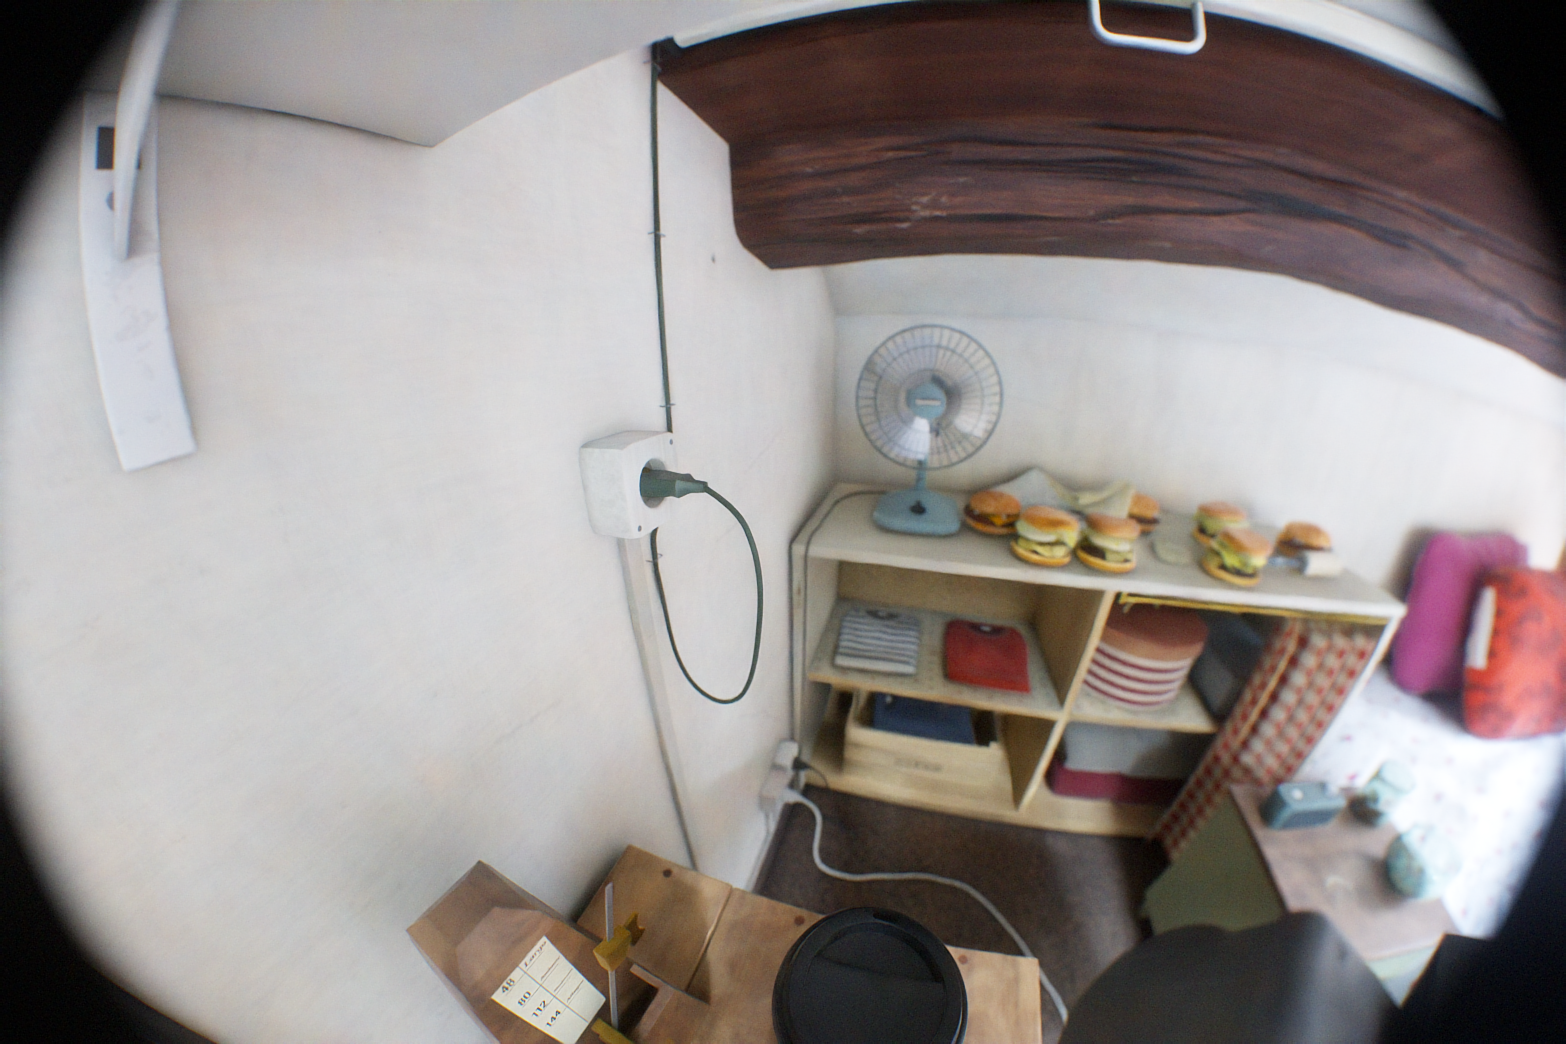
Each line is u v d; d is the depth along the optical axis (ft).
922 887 2.817
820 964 0.548
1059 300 2.677
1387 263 0.783
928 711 3.702
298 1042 0.291
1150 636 2.560
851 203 1.368
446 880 0.635
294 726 0.424
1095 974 1.998
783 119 1.234
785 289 2.191
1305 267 0.980
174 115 0.185
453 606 0.684
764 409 2.088
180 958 0.198
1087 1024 0.239
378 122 0.372
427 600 0.635
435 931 0.374
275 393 0.391
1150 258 1.347
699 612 1.640
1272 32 0.461
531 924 0.431
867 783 3.640
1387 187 0.691
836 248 1.603
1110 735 3.006
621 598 1.167
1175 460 2.960
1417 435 2.028
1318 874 1.183
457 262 0.603
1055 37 0.708
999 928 2.444
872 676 3.231
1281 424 2.542
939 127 1.182
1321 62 0.439
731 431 1.753
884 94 1.066
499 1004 0.400
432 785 0.633
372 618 0.544
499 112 0.590
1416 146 0.474
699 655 1.672
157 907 0.199
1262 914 1.261
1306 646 1.787
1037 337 3.026
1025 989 0.742
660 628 1.378
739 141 1.373
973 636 3.516
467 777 0.706
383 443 0.543
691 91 1.034
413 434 0.588
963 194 1.245
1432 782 1.340
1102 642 2.764
